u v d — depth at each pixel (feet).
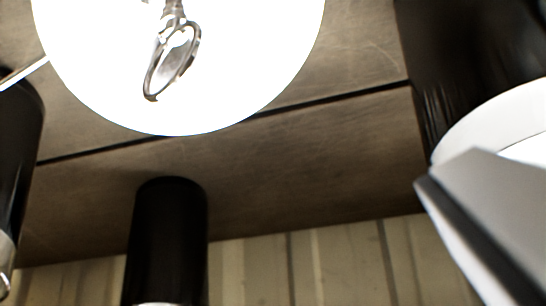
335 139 1.069
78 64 0.694
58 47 0.671
